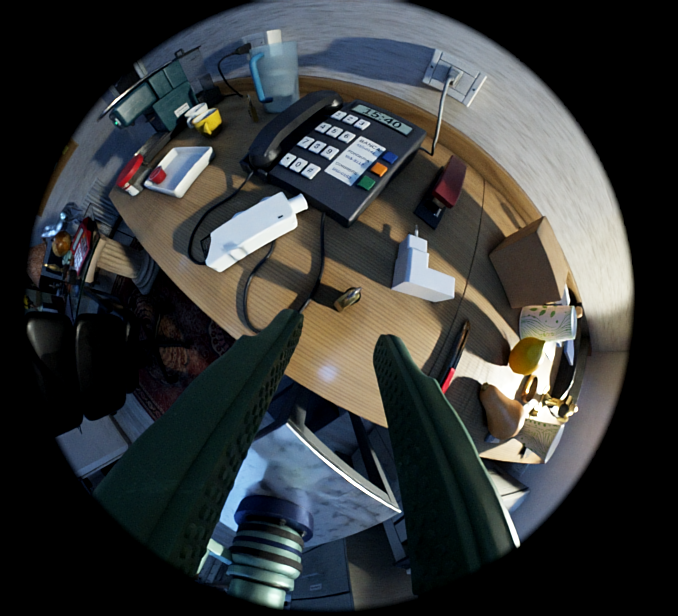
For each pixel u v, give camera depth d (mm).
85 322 239
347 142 175
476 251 215
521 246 146
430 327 198
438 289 160
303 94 257
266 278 198
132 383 530
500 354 197
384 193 218
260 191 212
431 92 155
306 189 187
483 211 227
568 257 176
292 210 178
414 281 160
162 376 981
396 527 292
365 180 176
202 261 198
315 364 189
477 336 199
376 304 199
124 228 1124
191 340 1033
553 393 182
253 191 212
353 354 192
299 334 82
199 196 210
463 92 103
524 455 167
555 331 126
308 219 208
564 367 178
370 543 280
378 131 172
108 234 1020
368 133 174
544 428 110
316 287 195
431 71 98
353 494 222
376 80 183
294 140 199
